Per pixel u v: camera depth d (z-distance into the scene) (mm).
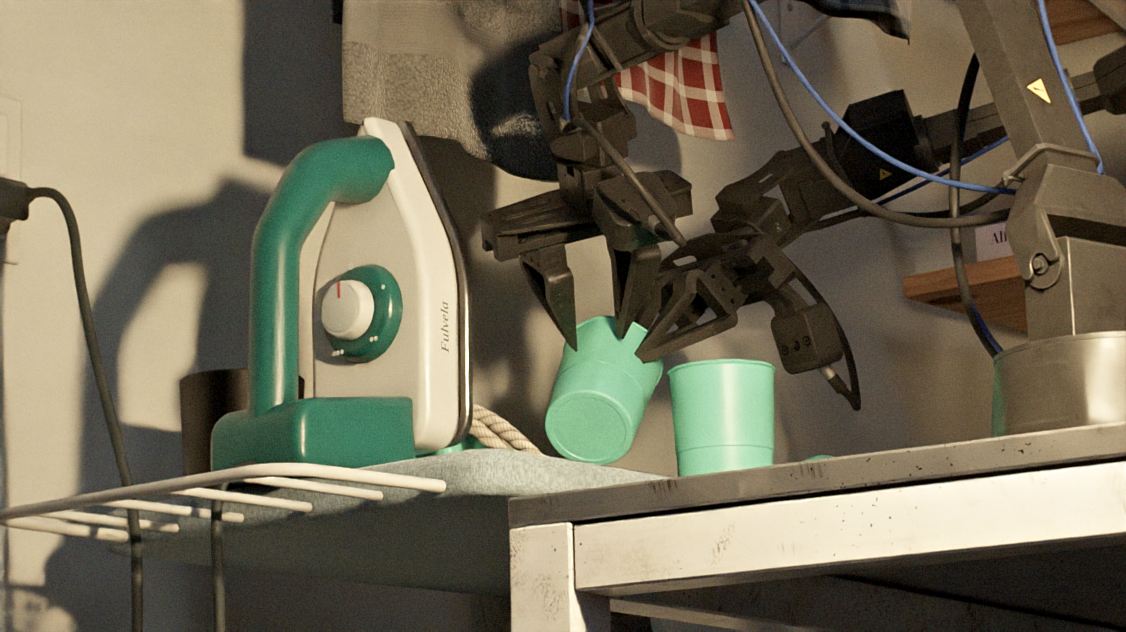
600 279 2520
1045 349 1535
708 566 1420
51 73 2055
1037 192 1575
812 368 2167
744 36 2758
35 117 2036
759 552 1406
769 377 2000
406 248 1888
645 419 2539
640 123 2604
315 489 1707
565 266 2023
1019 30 1662
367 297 1879
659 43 1906
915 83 2995
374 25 2046
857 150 2163
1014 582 1792
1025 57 1649
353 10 2028
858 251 2856
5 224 1968
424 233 1890
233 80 2200
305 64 2266
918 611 1802
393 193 1904
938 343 2948
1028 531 1332
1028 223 1569
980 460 1349
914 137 2161
